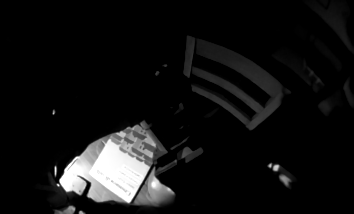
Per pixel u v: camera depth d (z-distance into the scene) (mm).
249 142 1008
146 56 1703
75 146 174
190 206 383
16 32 2292
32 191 155
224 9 1262
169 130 251
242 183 479
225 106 561
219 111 1204
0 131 1196
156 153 276
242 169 940
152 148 496
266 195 372
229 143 680
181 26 1820
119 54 1848
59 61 2251
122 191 457
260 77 330
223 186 379
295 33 667
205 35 1638
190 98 1335
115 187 468
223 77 468
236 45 1271
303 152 729
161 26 1921
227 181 381
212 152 663
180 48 1627
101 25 2391
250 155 961
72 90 1813
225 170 987
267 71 295
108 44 2022
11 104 1599
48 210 483
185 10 1853
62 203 346
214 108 1229
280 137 906
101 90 180
